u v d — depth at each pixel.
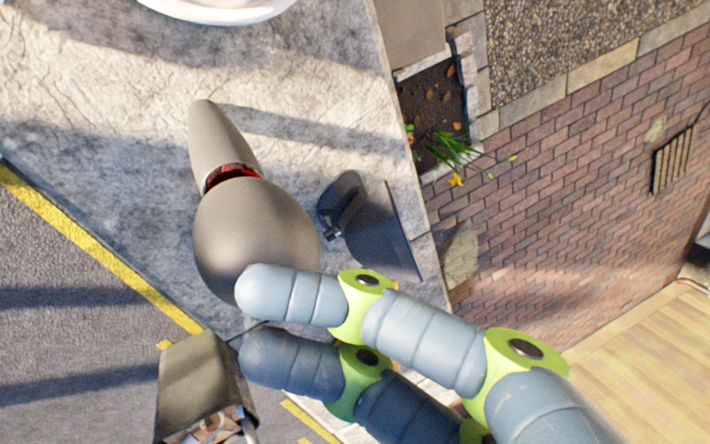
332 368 0.082
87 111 0.353
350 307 0.084
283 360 0.081
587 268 3.255
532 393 0.060
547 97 1.906
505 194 2.207
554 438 0.052
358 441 1.026
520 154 2.065
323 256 0.583
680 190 3.148
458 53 1.419
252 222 0.151
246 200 0.162
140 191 0.414
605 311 4.076
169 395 1.549
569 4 1.648
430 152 1.684
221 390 1.509
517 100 1.836
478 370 0.069
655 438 3.411
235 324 0.588
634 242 3.358
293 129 0.444
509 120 1.889
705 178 3.217
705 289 4.107
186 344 1.765
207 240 0.153
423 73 1.442
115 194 0.405
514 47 1.657
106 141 0.373
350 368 0.082
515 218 2.388
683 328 4.037
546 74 1.822
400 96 1.451
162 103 0.375
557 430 0.053
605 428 0.052
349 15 0.401
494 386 0.065
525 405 0.058
